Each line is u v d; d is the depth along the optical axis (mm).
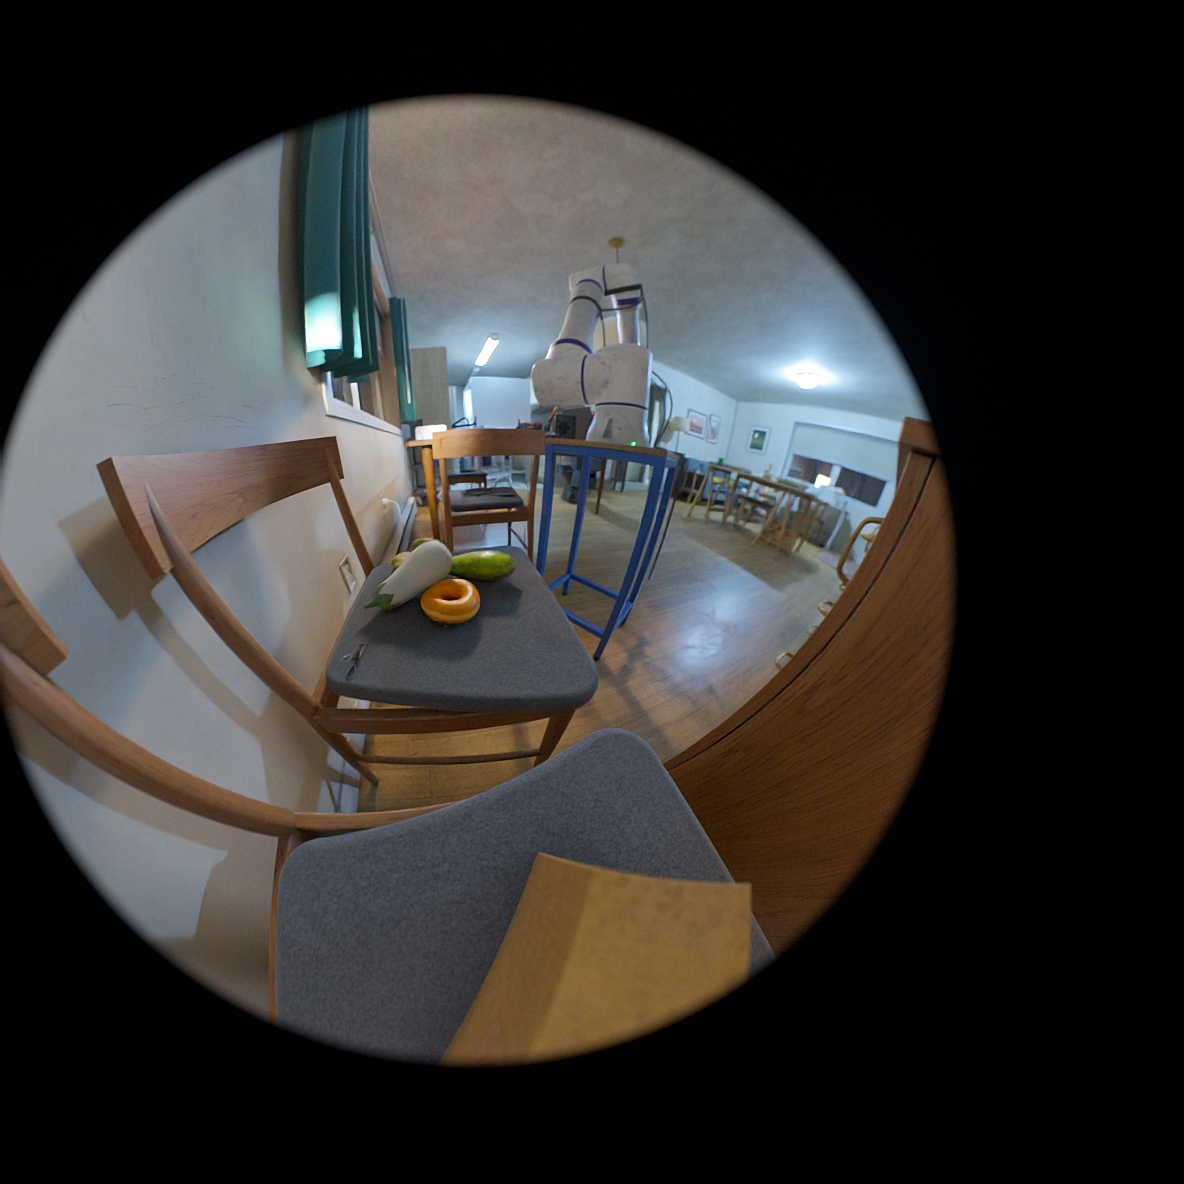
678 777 256
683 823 108
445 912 84
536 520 2166
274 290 214
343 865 106
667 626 894
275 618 343
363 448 919
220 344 160
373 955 51
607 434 541
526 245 839
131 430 87
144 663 110
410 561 379
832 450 1342
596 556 1501
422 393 2657
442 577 399
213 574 219
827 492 1646
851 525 1287
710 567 1319
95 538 70
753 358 1289
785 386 1412
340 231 211
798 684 114
